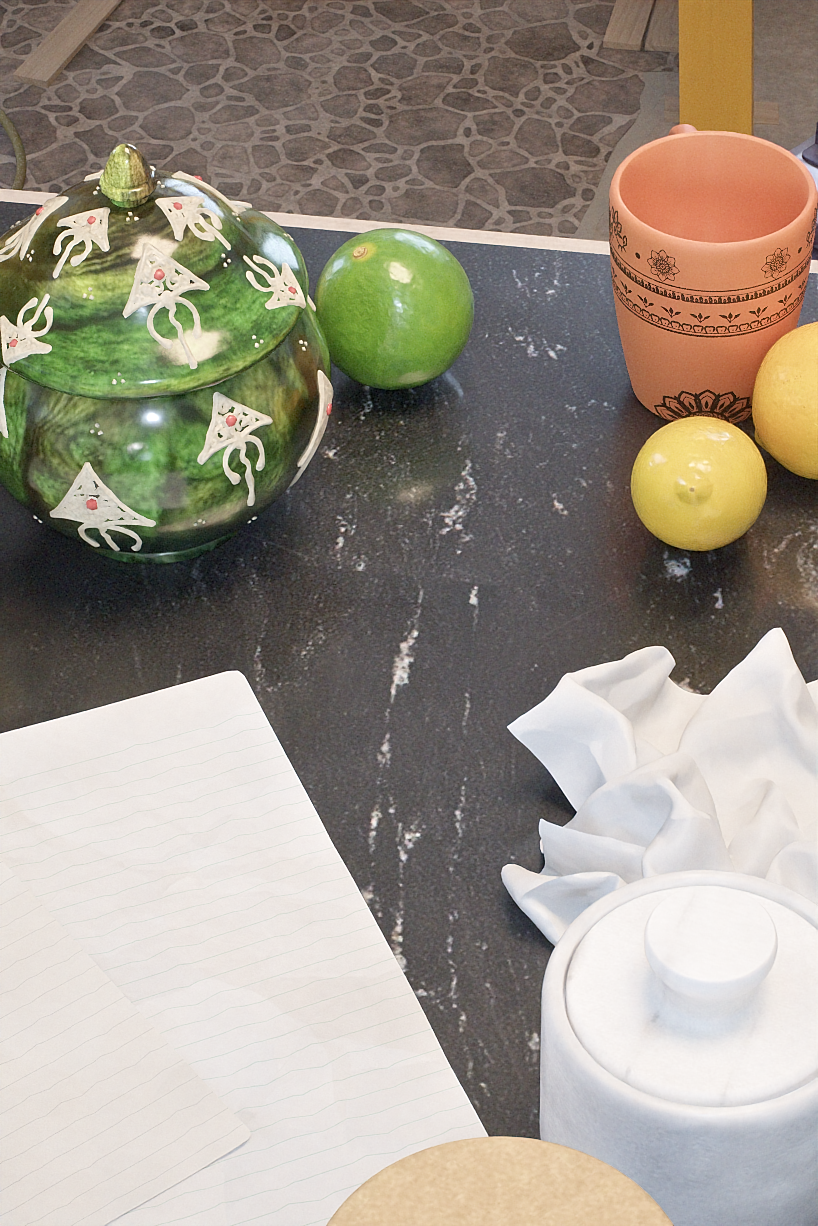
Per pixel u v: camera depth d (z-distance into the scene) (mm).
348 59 3122
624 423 1232
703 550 1137
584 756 1064
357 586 1163
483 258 1316
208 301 1097
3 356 1100
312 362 1137
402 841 1066
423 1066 991
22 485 1125
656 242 1165
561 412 1238
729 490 1105
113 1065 992
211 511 1124
